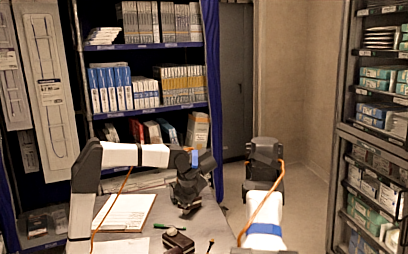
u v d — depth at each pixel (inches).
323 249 99.05
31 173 110.39
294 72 154.64
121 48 89.73
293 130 162.65
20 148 97.53
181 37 97.74
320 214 118.39
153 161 35.63
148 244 46.78
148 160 35.42
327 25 134.40
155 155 35.55
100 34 87.92
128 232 49.90
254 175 26.64
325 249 90.29
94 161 32.13
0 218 85.56
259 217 20.64
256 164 26.51
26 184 110.61
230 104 159.26
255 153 26.09
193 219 52.97
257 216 20.84
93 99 90.89
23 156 98.37
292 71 153.99
